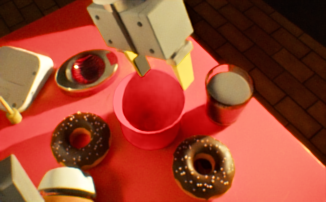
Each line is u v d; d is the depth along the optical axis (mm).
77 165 566
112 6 364
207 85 588
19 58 681
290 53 1784
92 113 621
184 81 417
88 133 606
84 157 567
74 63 692
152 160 598
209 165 590
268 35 1860
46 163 602
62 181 496
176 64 384
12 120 638
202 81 690
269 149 603
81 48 751
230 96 574
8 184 258
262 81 1690
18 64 677
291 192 559
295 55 1776
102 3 357
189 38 757
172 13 366
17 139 630
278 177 574
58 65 726
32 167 598
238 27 1901
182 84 415
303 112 1584
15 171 277
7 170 279
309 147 1486
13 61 681
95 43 758
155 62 722
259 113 644
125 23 374
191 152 562
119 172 588
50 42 764
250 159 594
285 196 556
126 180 580
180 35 382
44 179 511
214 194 530
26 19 1992
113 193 568
